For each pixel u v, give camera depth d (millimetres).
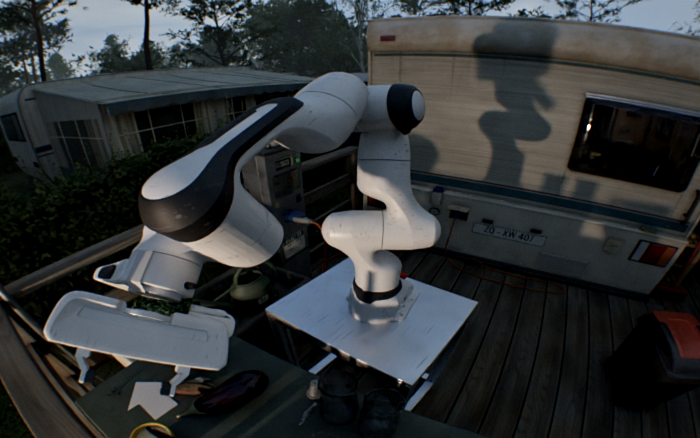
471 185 2056
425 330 795
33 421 366
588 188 1668
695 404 918
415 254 2383
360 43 23194
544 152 1703
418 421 565
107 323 283
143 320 305
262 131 323
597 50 1207
